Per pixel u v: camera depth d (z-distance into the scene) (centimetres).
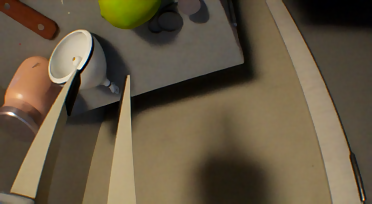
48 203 47.7
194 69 38.8
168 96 68.3
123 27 26.4
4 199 9.5
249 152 48.1
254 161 46.5
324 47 55.8
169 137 59.2
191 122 59.3
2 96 43.2
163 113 65.1
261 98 54.9
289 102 51.0
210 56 36.8
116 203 11.6
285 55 59.5
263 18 72.6
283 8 70.0
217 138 53.4
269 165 44.6
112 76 40.4
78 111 47.9
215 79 64.8
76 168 59.5
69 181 55.9
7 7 28.1
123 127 14.8
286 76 55.5
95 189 58.6
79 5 30.3
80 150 62.7
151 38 34.7
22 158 44.9
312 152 42.1
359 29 53.9
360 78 46.1
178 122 61.0
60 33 33.7
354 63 49.0
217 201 44.5
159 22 32.6
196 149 53.9
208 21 32.3
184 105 63.7
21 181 10.8
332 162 37.8
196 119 59.2
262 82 57.5
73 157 59.6
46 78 35.3
